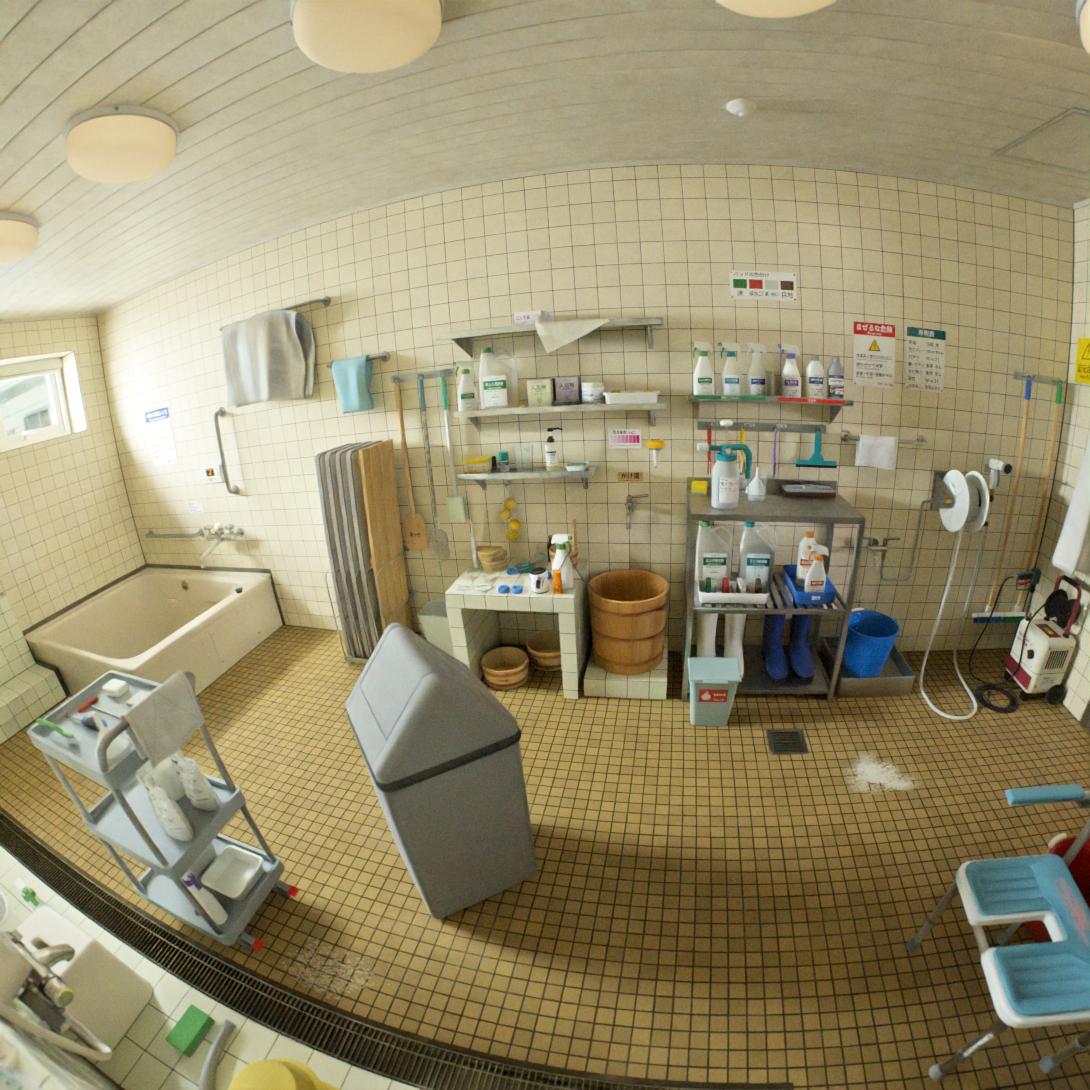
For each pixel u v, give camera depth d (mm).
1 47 456
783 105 1226
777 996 984
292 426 2652
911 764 1678
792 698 2203
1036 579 1849
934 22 663
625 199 1927
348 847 1569
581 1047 928
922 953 980
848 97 1096
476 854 1293
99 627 2817
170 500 3062
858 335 1928
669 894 1360
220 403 2696
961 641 2310
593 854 1539
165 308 2533
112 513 3024
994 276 1648
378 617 2589
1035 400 1791
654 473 2367
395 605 2684
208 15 608
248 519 2954
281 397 2488
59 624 2498
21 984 492
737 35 879
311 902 1336
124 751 893
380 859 1527
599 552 2564
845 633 2015
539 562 2575
